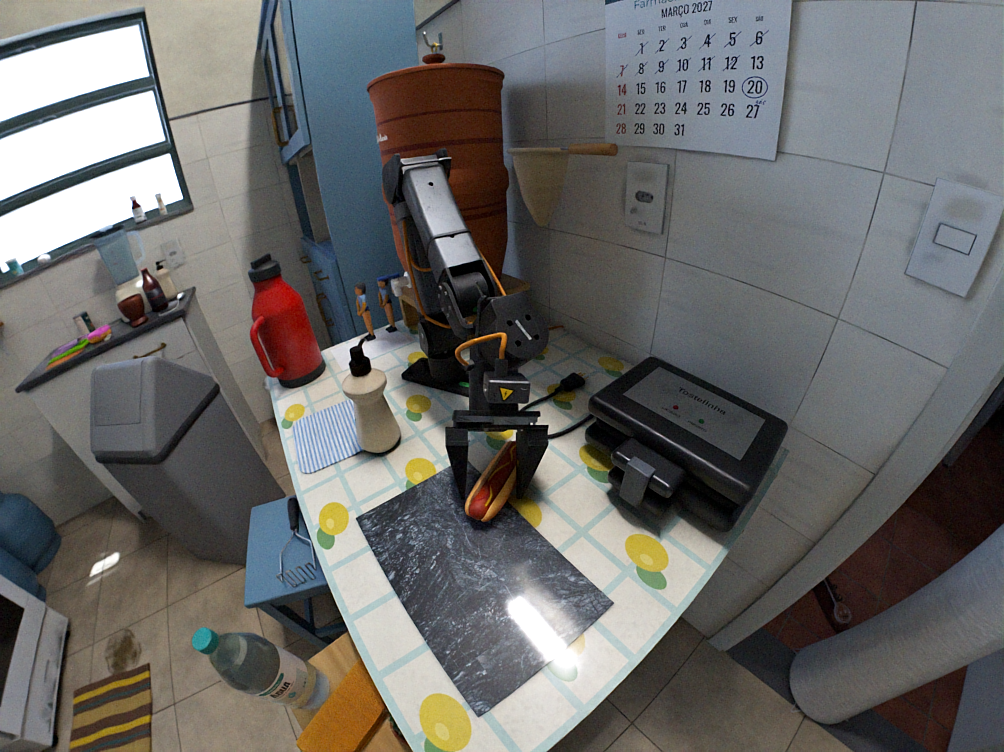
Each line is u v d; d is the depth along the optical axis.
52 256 0.821
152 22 0.671
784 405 0.498
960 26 0.131
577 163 0.628
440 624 0.332
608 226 0.644
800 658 0.708
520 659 0.300
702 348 0.592
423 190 0.443
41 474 0.984
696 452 0.390
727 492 0.358
